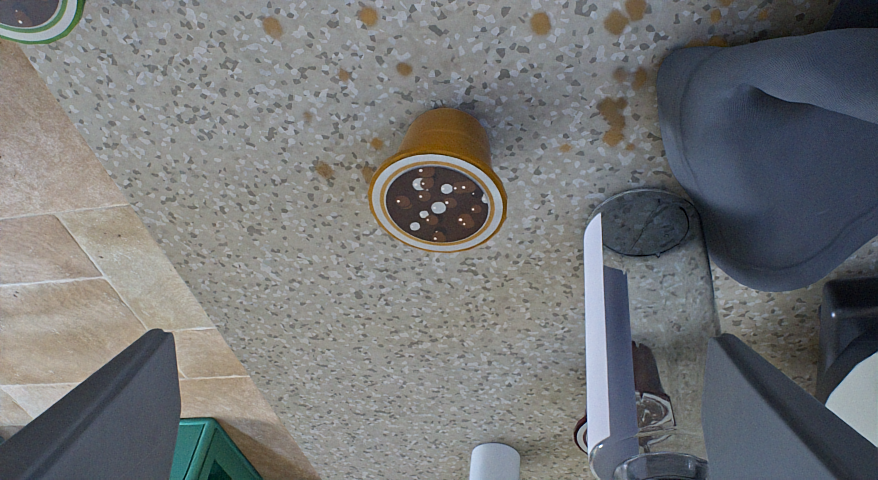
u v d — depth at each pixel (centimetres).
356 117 22.2
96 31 21.2
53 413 7.6
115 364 8.6
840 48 16.3
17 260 180.5
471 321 28.3
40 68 22.4
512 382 30.7
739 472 8.6
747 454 8.4
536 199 23.6
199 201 25.5
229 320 30.1
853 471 6.7
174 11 20.4
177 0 20.2
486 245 25.3
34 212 167.4
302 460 234.6
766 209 20.0
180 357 201.8
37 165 156.8
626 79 20.2
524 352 29.2
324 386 32.7
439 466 36.5
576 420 32.1
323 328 29.7
